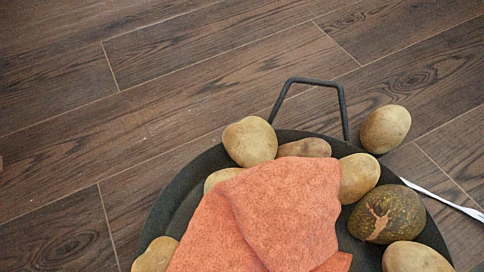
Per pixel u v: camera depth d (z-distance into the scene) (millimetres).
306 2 763
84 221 468
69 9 807
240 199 355
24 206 488
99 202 485
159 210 446
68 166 527
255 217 346
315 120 553
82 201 487
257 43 684
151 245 368
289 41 682
